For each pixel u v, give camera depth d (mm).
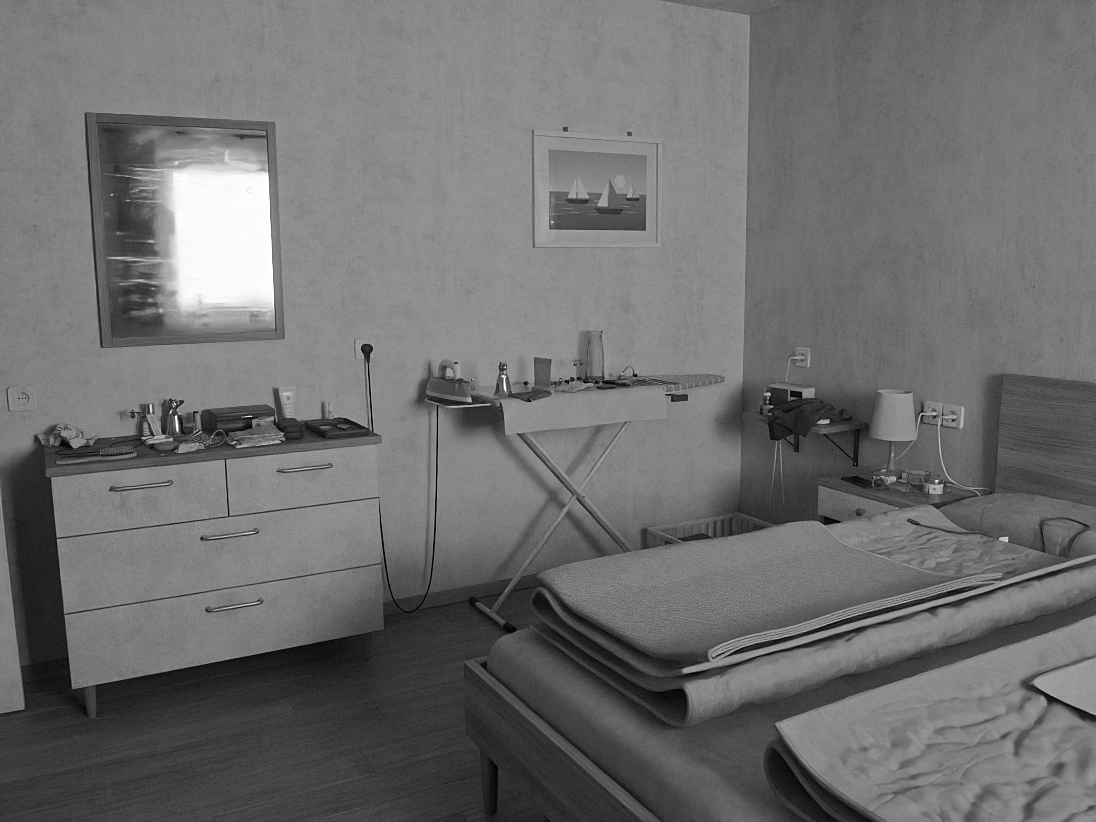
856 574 2215
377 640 3410
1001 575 2224
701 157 4097
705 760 1628
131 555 2763
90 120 2917
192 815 2307
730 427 4379
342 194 3360
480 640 3405
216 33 3082
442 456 3687
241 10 3109
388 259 3475
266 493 2935
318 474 3008
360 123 3356
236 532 2905
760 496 4333
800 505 4106
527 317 3787
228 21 3095
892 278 3563
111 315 3033
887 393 3401
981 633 2053
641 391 3578
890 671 1971
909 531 2619
